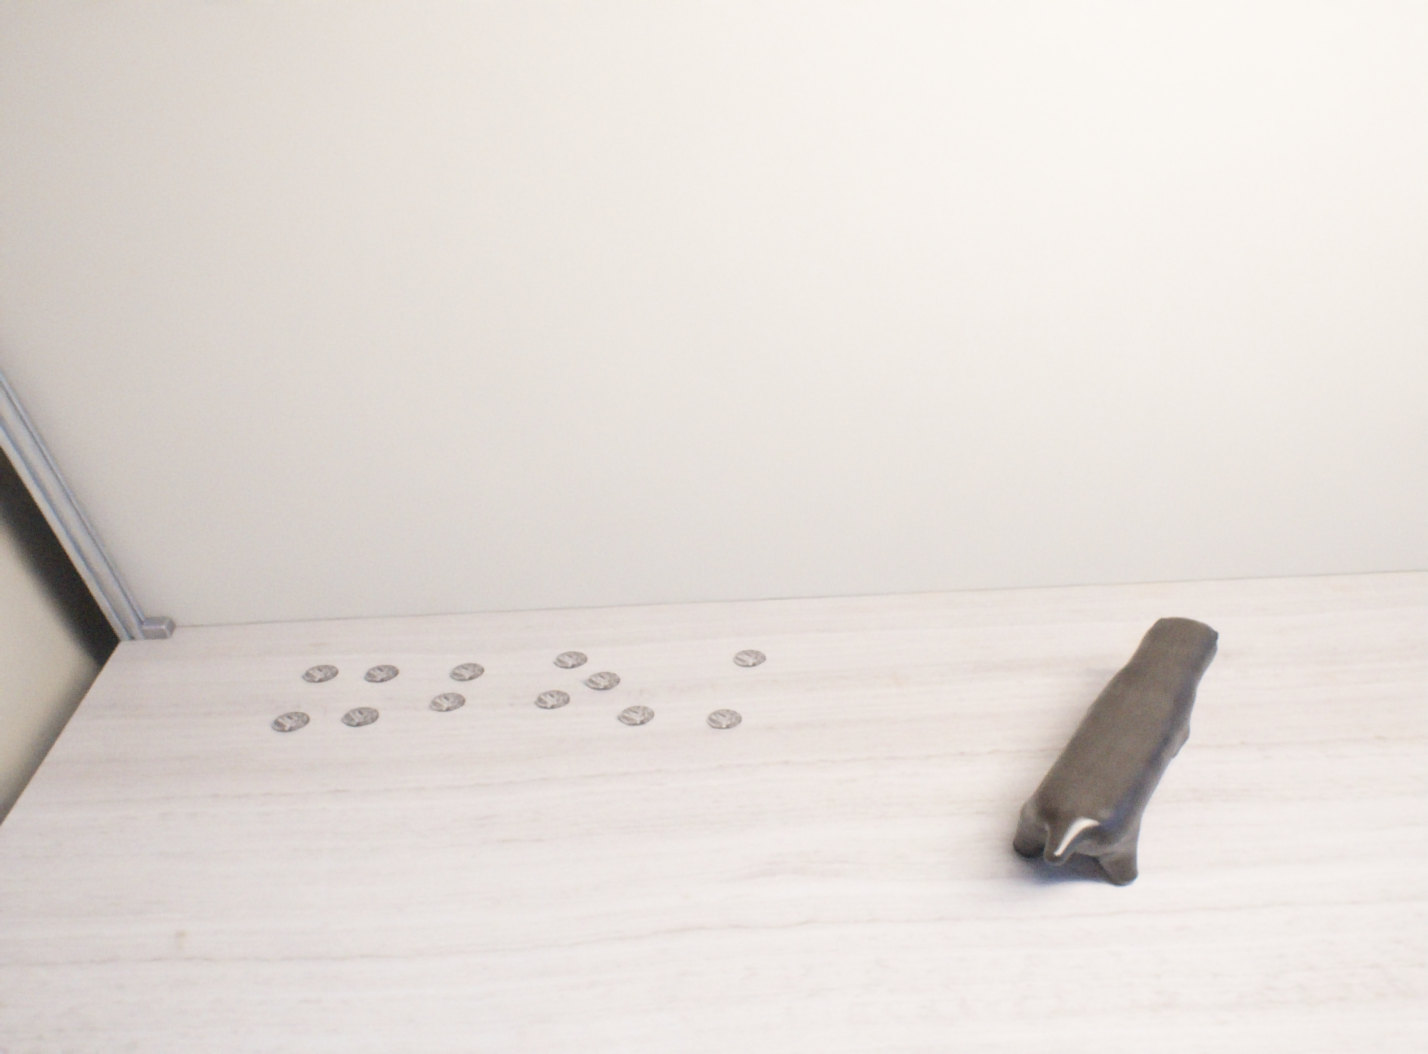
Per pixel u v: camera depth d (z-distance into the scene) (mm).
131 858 786
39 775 859
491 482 917
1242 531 1000
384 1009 680
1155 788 758
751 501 946
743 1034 660
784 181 751
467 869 768
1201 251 805
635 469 915
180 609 1001
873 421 893
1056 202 772
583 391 859
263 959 713
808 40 691
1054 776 733
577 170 739
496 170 736
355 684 940
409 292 794
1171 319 842
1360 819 792
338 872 770
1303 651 950
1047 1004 673
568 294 801
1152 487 958
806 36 689
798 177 750
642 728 884
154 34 672
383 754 867
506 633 995
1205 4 690
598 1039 660
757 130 727
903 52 699
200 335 810
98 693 939
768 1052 650
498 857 776
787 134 729
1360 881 747
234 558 961
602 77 699
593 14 675
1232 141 750
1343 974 688
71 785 848
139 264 771
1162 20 695
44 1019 683
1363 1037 654
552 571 991
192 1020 679
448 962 706
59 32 669
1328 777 826
